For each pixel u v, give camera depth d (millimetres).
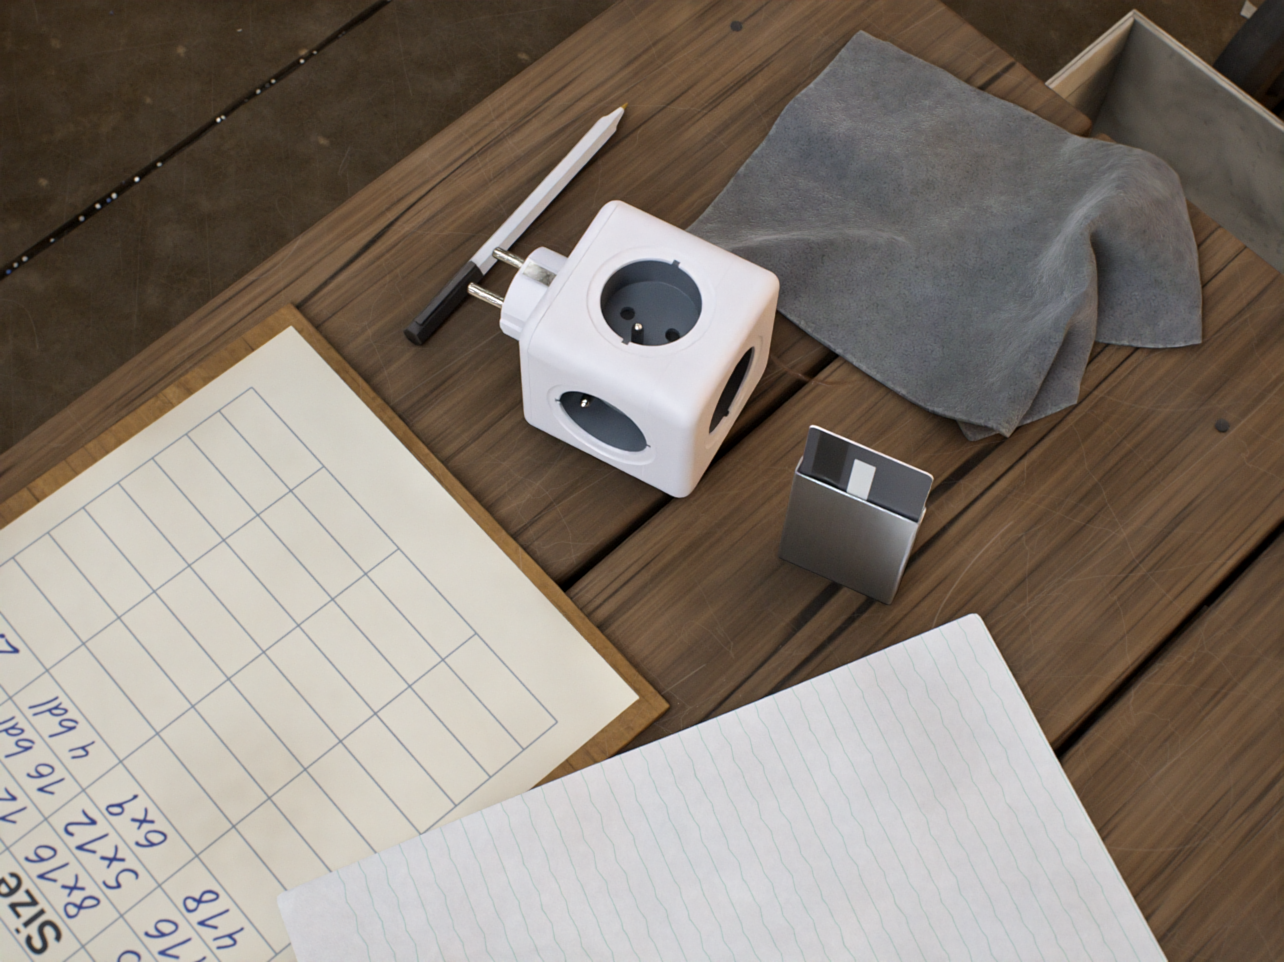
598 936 687
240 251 1724
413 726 716
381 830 699
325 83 1807
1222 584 771
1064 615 748
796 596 748
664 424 709
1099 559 759
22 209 1736
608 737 717
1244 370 798
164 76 1805
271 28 1833
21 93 1792
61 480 756
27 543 744
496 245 804
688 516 762
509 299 744
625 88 851
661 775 713
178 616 732
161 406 772
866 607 747
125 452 762
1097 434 783
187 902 685
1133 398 791
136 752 709
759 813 708
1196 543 763
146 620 731
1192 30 1864
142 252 1720
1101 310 803
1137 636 745
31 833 694
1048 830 710
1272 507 771
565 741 715
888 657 737
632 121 844
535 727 717
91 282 1705
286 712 717
